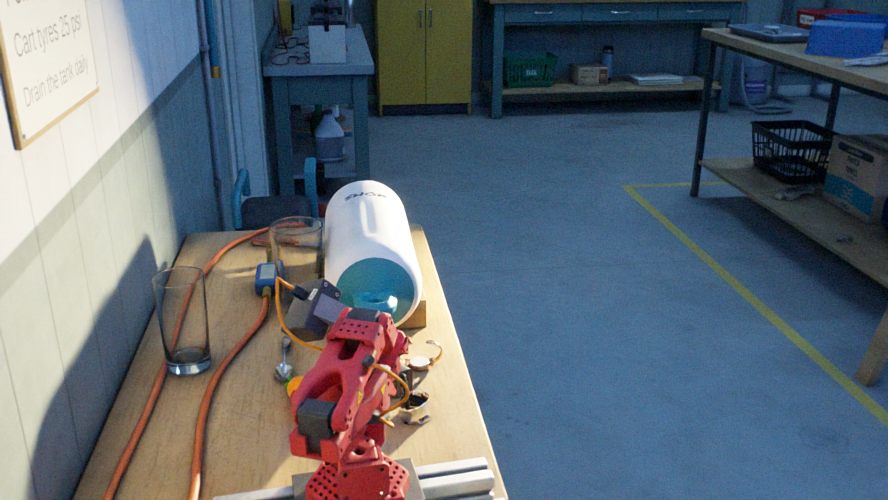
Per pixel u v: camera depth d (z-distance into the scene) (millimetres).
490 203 4224
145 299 1364
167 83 1630
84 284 1045
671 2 5856
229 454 1021
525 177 4651
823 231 3291
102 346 1110
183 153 1766
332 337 839
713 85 6183
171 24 1701
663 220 3991
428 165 4871
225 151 2439
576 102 6560
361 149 4055
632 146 5293
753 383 2591
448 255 3569
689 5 5881
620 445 2284
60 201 970
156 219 1475
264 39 4073
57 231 954
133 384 1173
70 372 976
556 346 2812
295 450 775
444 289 3242
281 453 1023
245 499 880
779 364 2703
